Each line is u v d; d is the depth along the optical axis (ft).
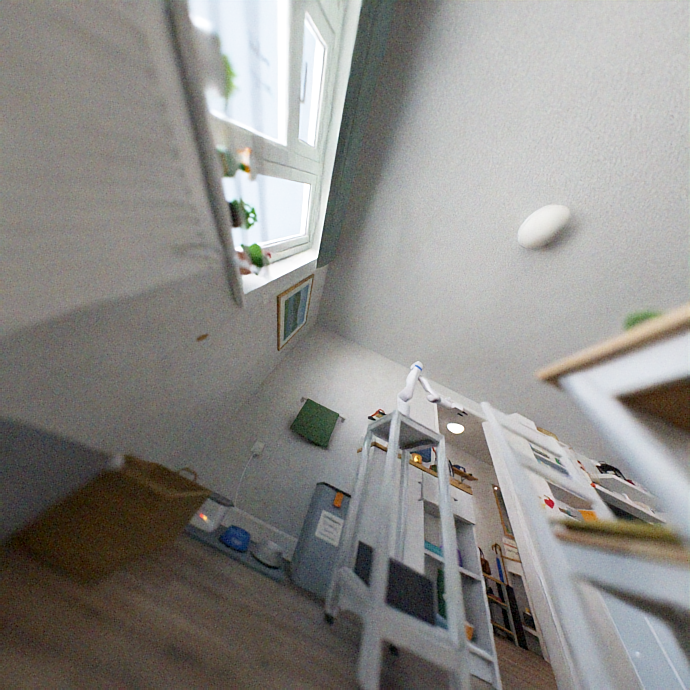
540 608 4.445
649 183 3.300
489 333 6.214
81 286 1.106
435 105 3.525
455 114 3.516
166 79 1.030
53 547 1.241
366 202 4.936
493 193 4.033
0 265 0.843
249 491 4.003
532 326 5.596
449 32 3.005
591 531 1.244
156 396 2.411
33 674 0.748
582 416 7.181
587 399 1.186
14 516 0.887
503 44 2.921
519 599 8.087
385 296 6.624
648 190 3.351
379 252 5.681
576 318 5.065
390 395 7.255
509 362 6.692
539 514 1.452
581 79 2.895
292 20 2.262
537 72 2.977
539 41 2.813
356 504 2.957
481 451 11.611
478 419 8.299
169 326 2.132
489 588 7.572
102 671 0.853
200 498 2.233
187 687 0.951
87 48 0.802
